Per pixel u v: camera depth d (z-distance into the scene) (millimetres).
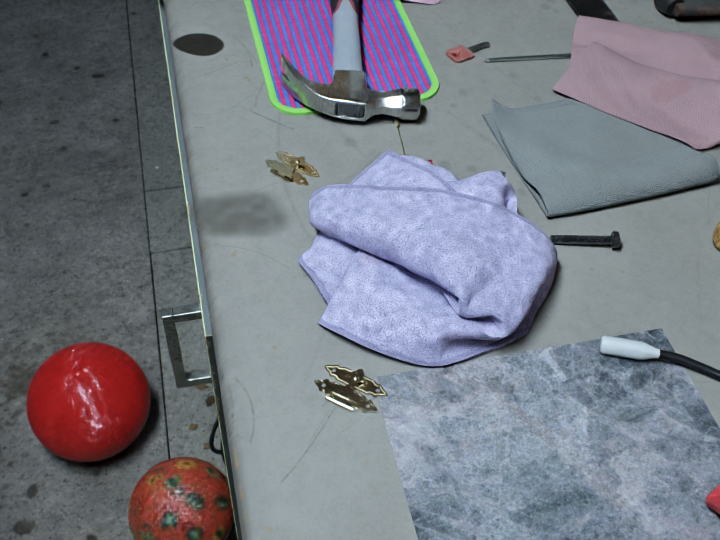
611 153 798
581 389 626
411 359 632
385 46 905
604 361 643
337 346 646
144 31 2602
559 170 769
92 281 1934
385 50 900
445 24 943
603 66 869
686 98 835
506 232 665
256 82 862
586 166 765
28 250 1991
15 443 1656
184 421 1701
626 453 592
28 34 2571
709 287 698
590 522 557
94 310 1879
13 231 2030
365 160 788
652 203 762
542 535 550
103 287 1924
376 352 644
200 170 773
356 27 887
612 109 840
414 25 940
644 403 620
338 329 644
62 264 1965
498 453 589
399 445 590
